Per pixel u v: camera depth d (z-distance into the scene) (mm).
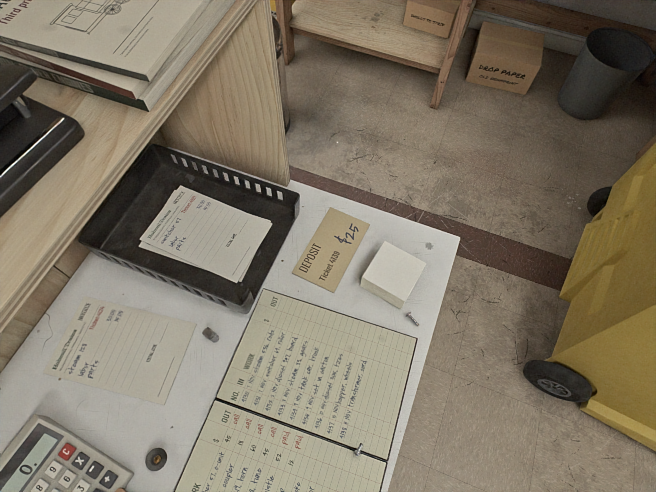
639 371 1100
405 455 1349
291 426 681
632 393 1205
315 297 782
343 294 786
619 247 1221
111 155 386
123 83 390
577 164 1904
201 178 893
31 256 338
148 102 405
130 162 400
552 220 1765
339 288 792
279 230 841
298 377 705
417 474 1326
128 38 405
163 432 673
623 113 2054
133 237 826
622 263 1199
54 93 419
